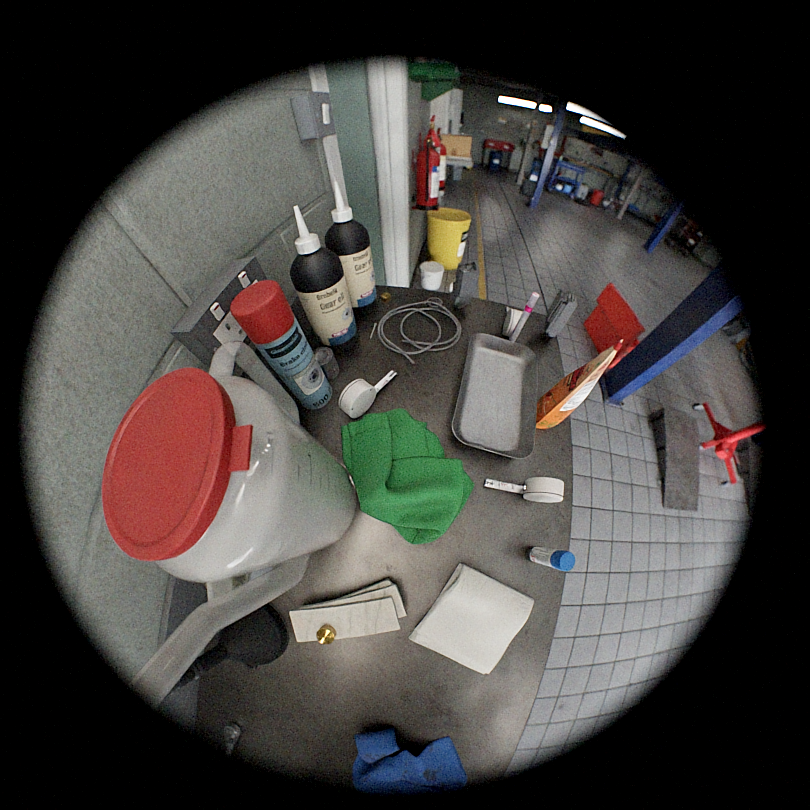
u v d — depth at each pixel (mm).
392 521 323
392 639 266
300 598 294
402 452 357
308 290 312
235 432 114
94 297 105
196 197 156
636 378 1083
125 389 160
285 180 268
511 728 181
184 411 115
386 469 316
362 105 519
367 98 492
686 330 679
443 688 227
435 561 311
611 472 1161
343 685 235
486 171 4368
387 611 254
